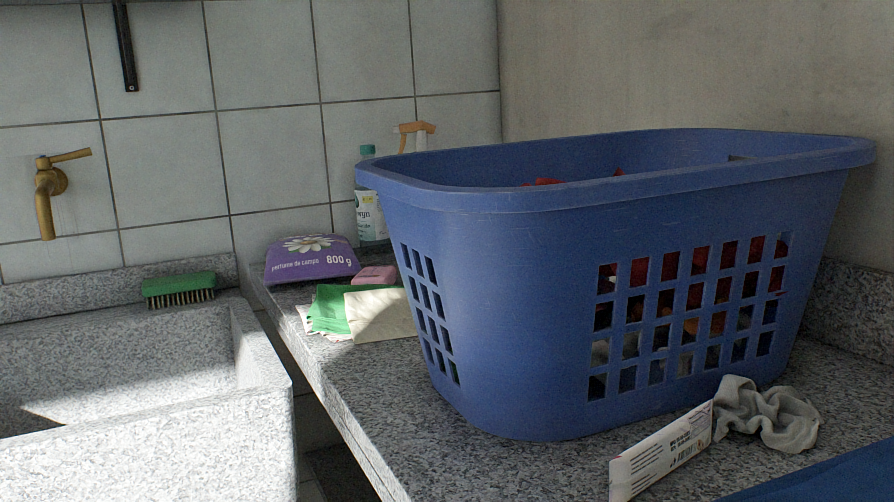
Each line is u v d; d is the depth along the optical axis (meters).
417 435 0.703
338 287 1.123
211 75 1.342
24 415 1.210
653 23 1.094
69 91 1.256
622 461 0.557
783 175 0.638
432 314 0.719
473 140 1.577
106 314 1.292
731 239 0.665
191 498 0.909
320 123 1.439
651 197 0.610
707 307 0.683
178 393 1.304
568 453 0.653
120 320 1.252
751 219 0.667
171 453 0.886
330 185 1.471
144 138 1.318
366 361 0.896
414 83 1.500
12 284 1.261
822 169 0.656
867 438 0.645
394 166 0.841
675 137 0.972
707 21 0.992
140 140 1.316
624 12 1.153
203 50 1.329
